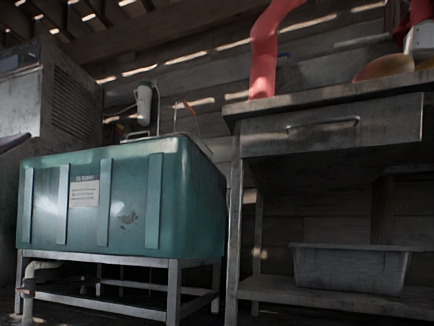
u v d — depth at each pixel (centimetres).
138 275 181.1
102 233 96.9
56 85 147.1
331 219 135.4
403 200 123.6
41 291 114.3
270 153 74.4
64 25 198.4
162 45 206.2
